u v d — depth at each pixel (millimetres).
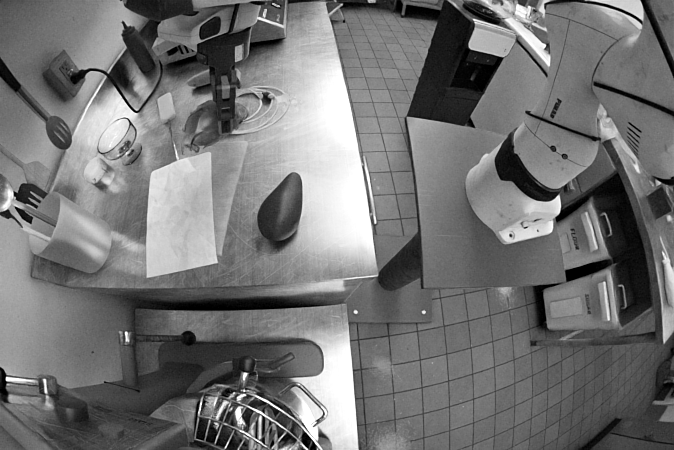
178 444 156
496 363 1121
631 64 73
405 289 1256
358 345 1185
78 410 117
